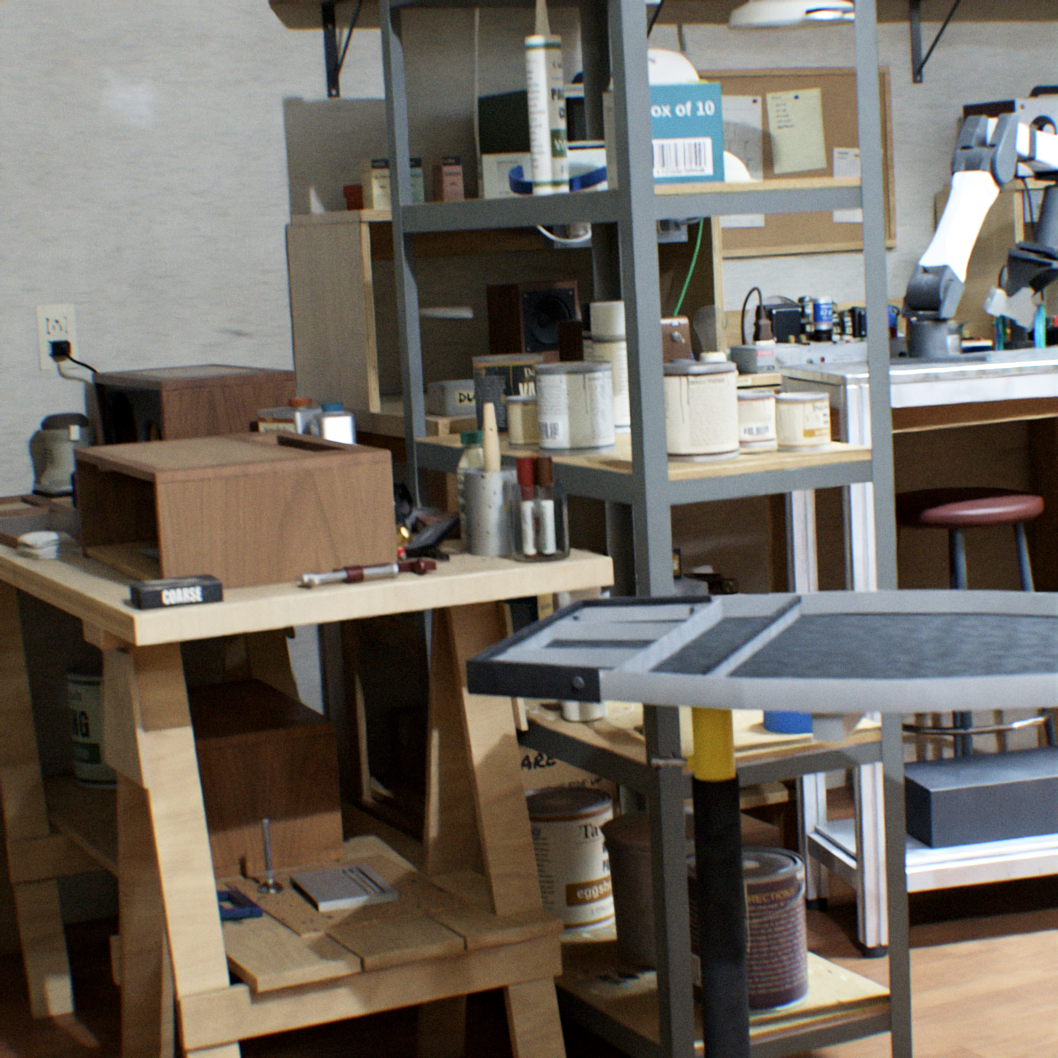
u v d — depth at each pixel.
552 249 4.475
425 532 3.070
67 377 4.121
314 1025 3.587
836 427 4.094
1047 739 4.507
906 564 4.947
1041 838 3.866
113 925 4.171
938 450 4.958
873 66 3.048
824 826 4.022
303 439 3.154
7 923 4.007
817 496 4.834
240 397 3.783
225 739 3.319
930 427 4.182
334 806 3.394
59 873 3.709
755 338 4.109
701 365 3.102
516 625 3.561
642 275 2.926
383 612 2.820
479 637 3.133
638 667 2.463
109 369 4.154
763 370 4.056
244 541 2.855
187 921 2.913
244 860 3.347
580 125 4.097
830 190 3.039
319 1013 2.949
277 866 3.368
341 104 4.301
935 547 4.976
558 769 4.054
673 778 3.010
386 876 3.287
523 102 4.169
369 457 2.911
